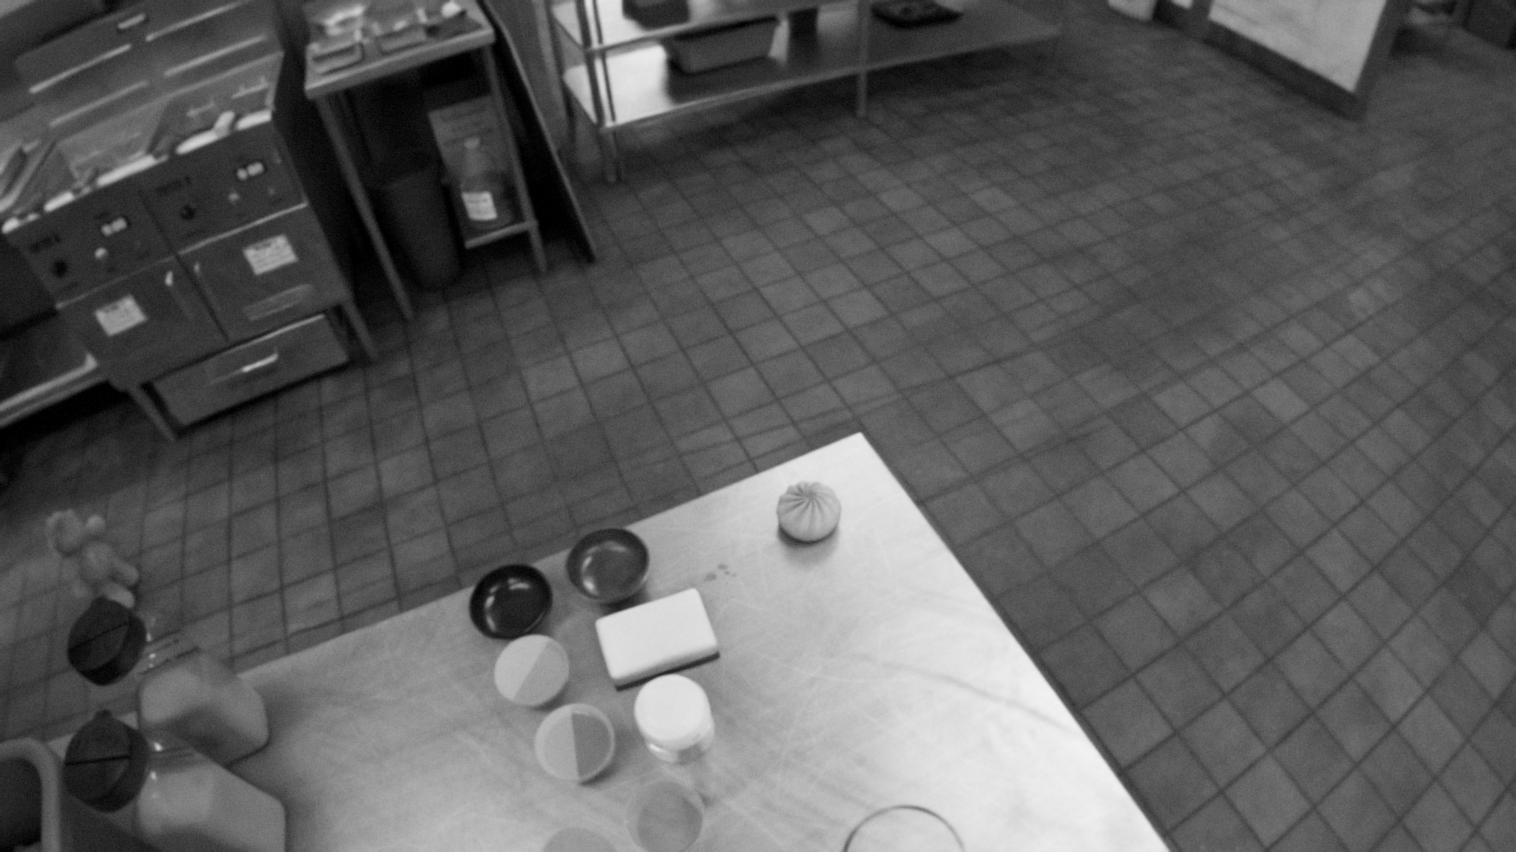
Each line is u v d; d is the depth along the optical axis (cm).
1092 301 240.3
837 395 216.2
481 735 64.0
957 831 57.0
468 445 209.1
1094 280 247.7
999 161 302.6
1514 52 467.1
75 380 201.4
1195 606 164.8
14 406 194.8
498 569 72.9
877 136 319.0
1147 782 138.4
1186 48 398.4
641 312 244.6
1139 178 293.3
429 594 176.7
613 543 76.5
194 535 189.4
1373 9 301.7
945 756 61.5
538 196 297.9
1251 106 345.8
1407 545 169.4
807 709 65.2
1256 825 128.9
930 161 303.3
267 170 175.4
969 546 180.6
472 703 66.1
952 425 206.8
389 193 225.2
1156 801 135.5
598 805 59.7
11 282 214.1
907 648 68.7
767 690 66.6
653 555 76.8
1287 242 262.5
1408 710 139.7
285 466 206.2
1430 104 366.1
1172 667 155.1
